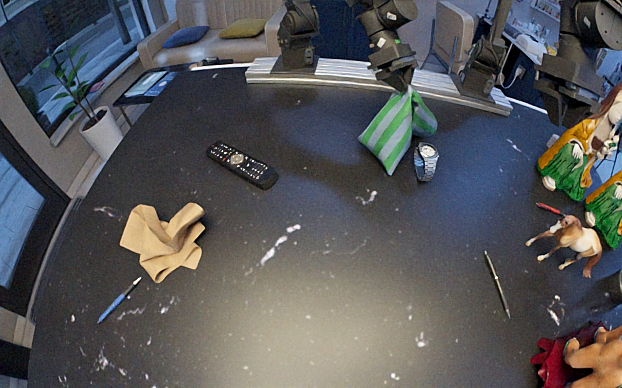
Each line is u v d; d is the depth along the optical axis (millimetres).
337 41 1796
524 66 1168
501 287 360
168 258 404
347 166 531
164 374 292
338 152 555
